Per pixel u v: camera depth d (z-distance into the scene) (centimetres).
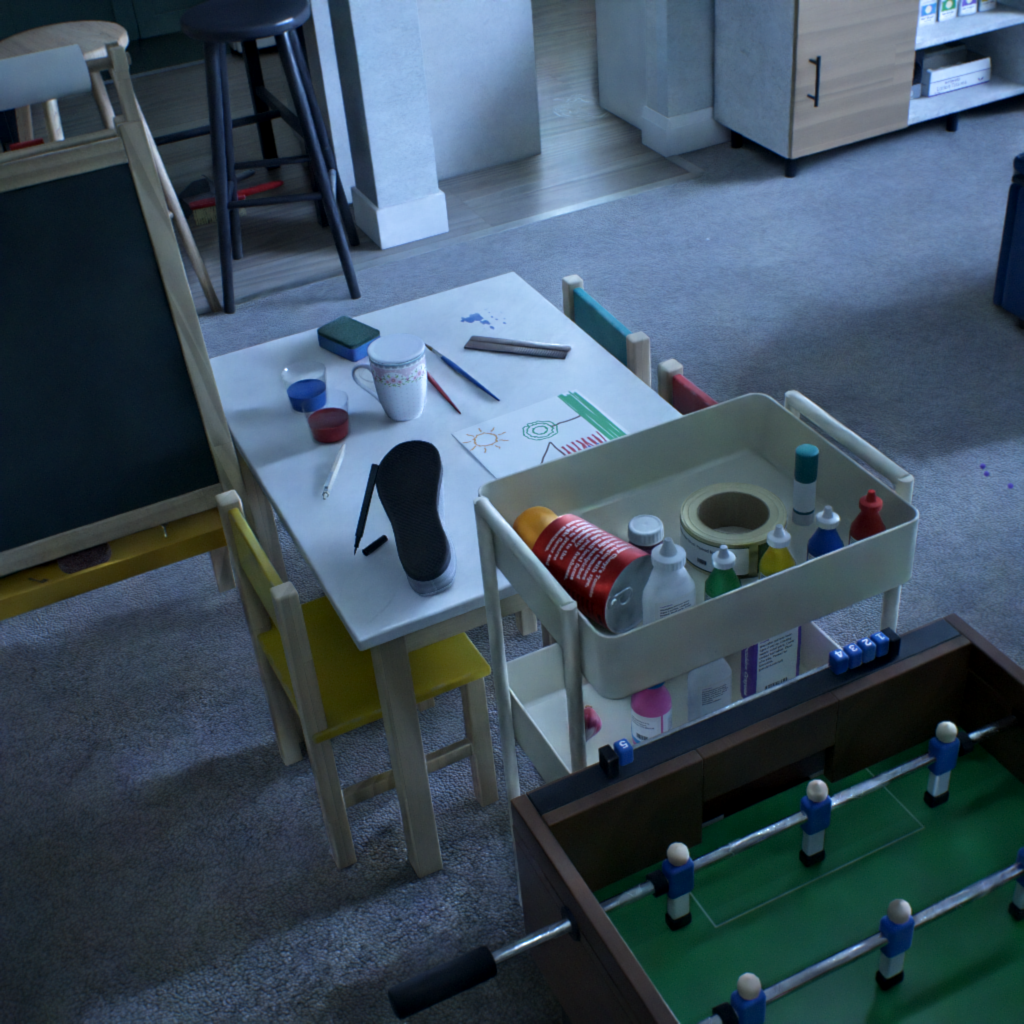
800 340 314.4
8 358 183.8
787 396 156.7
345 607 169.8
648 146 417.4
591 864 123.8
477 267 358.8
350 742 220.7
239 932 192.0
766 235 360.7
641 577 138.5
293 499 190.0
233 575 253.2
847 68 372.2
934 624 135.2
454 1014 178.7
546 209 385.5
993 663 130.7
